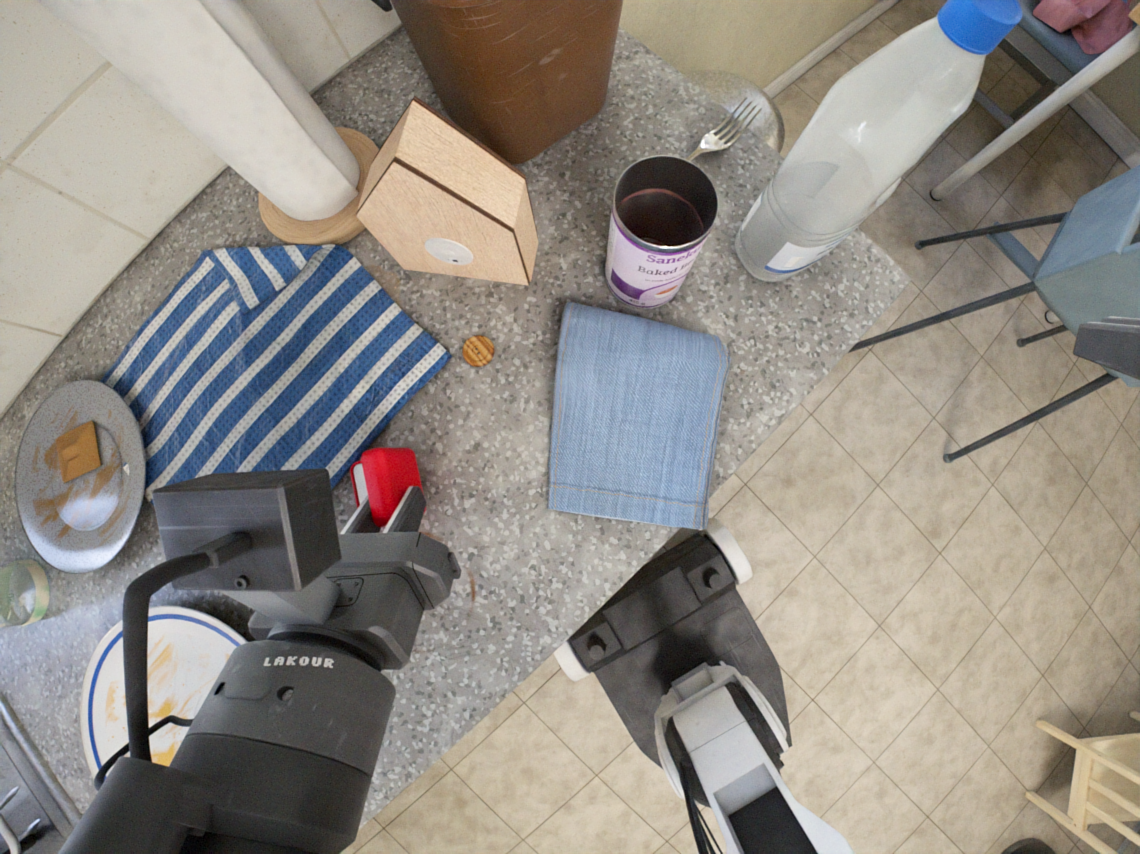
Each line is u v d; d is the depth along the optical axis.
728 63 0.994
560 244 0.371
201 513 0.146
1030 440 1.263
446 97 0.341
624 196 0.294
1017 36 0.989
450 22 0.227
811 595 1.212
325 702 0.160
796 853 0.422
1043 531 1.230
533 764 1.159
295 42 0.338
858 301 0.367
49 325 0.341
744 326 0.363
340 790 0.147
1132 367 0.174
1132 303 0.612
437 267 0.355
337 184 0.337
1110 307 0.654
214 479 0.161
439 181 0.239
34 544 0.325
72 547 0.329
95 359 0.361
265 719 0.145
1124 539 1.225
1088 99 1.348
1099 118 1.363
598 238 0.372
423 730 0.327
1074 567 1.216
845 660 1.191
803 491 1.245
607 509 0.341
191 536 0.147
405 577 0.227
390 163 0.224
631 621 1.021
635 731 1.012
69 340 0.363
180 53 0.186
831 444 1.261
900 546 1.227
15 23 0.196
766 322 0.364
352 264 0.365
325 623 0.192
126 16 0.156
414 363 0.353
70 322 0.358
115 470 0.340
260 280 0.361
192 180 0.364
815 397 1.276
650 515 0.338
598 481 0.343
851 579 1.217
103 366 0.360
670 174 0.282
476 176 0.257
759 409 0.356
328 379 0.355
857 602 1.209
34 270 0.299
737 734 0.549
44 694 0.324
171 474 0.344
